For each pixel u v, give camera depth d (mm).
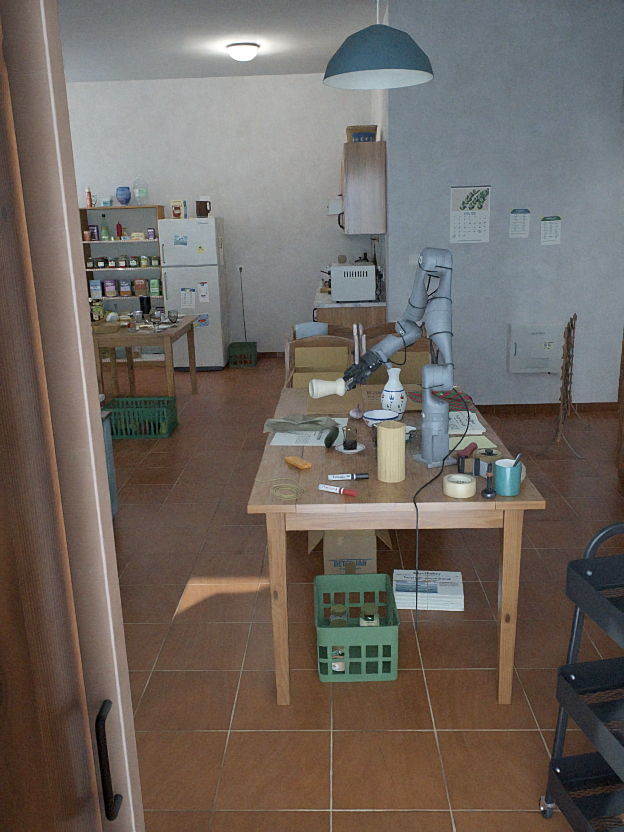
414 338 2779
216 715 2454
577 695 1740
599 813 1849
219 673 2681
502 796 2077
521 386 5978
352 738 2326
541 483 4454
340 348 4123
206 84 7962
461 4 5264
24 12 606
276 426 3082
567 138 5475
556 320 5829
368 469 2529
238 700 2527
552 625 2926
